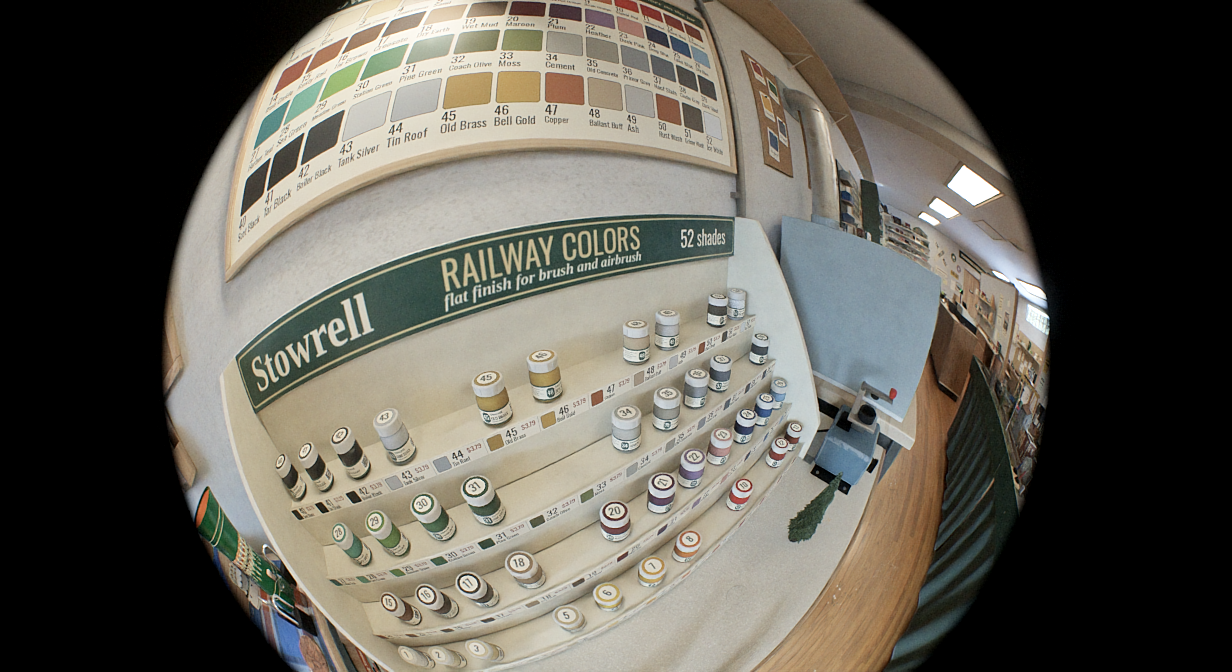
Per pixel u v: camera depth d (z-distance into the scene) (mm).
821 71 419
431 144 208
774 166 586
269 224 93
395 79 117
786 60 480
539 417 321
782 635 199
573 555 310
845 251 507
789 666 350
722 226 487
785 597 267
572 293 377
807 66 449
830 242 535
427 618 185
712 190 495
